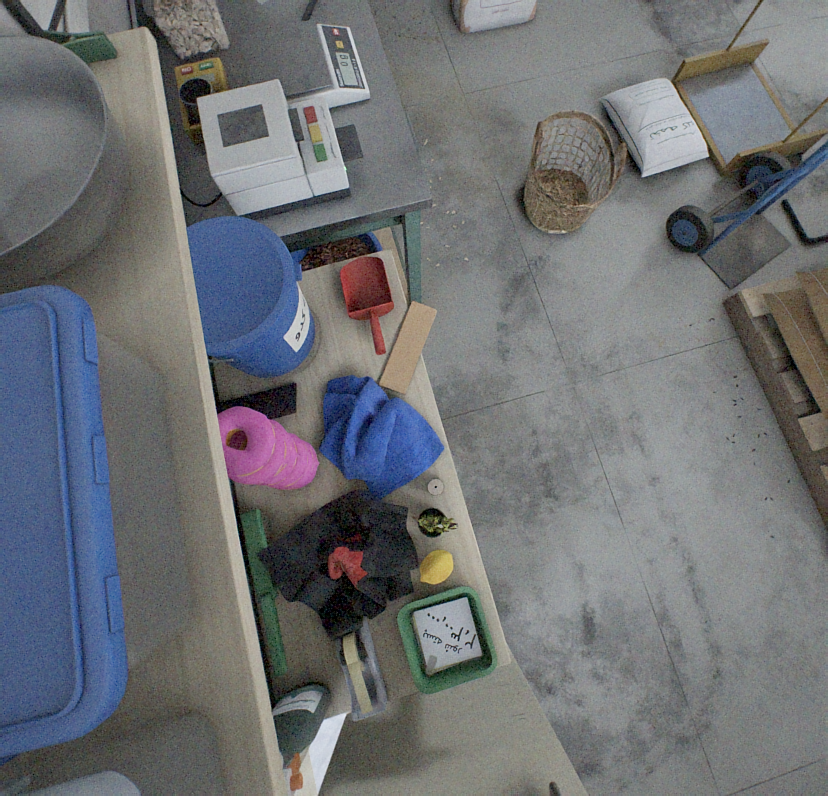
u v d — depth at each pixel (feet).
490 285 6.075
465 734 2.823
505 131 6.660
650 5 7.241
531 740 2.658
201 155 3.264
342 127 3.107
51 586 0.699
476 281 6.089
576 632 5.078
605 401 5.700
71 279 1.240
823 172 6.489
